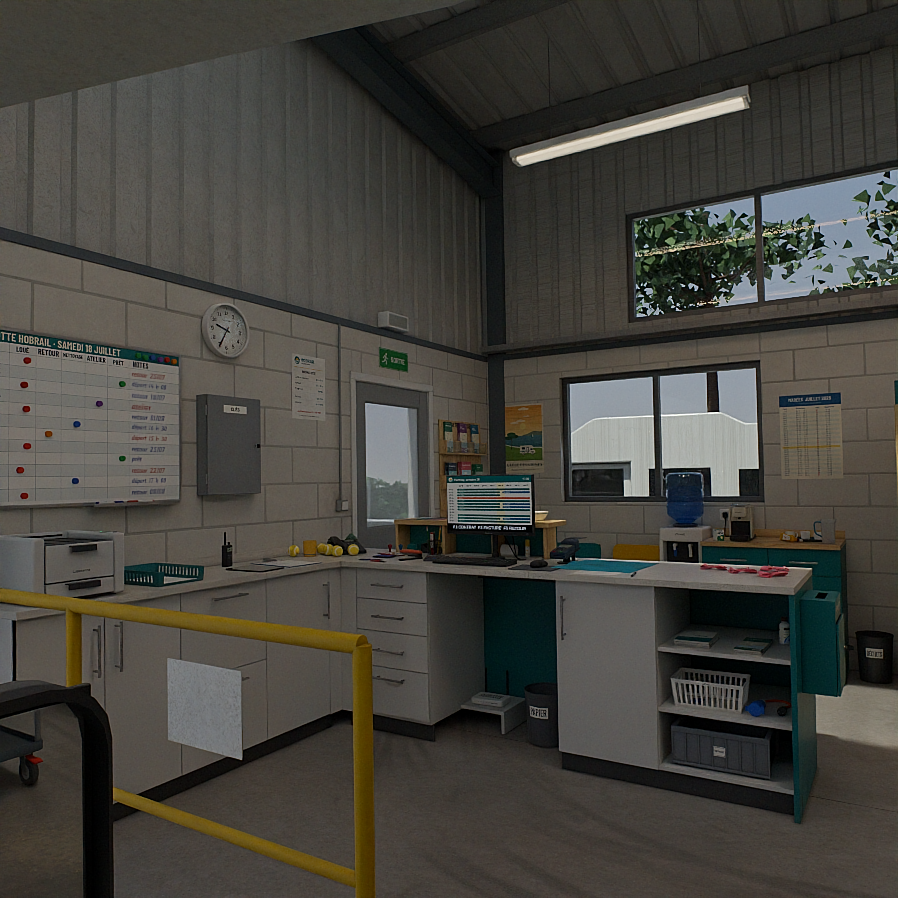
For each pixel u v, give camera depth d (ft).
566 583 11.136
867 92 16.727
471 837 9.126
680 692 10.430
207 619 5.870
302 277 15.315
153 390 11.937
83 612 6.750
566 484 20.445
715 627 11.699
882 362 16.277
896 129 16.366
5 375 9.954
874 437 16.330
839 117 17.026
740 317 17.512
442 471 19.306
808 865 8.300
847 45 15.915
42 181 10.678
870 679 15.445
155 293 12.083
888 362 16.216
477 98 19.367
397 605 12.781
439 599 12.794
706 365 18.469
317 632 5.270
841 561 15.377
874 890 7.762
